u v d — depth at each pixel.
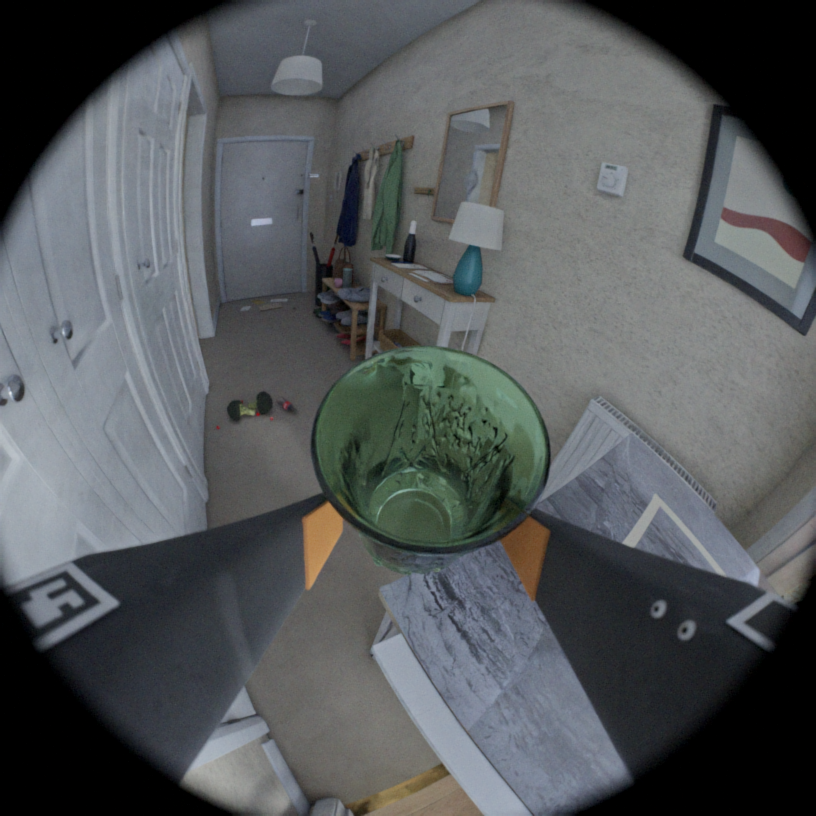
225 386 1.791
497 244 0.965
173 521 0.687
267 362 2.093
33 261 0.153
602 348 0.827
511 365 1.218
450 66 0.844
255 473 1.294
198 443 1.251
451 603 0.239
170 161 0.737
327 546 0.083
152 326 0.791
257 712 0.495
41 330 0.201
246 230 2.699
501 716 0.145
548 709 0.144
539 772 0.090
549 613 0.053
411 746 0.485
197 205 1.585
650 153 0.427
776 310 0.272
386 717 0.571
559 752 0.103
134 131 0.337
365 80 1.529
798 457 0.256
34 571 0.111
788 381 0.281
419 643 0.205
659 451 0.642
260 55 0.920
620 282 0.705
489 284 1.212
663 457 0.648
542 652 0.195
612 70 0.336
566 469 0.942
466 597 0.245
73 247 0.259
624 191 0.569
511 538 0.087
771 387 0.332
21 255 0.123
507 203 0.984
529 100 0.660
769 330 0.312
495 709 0.151
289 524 0.059
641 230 0.579
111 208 0.364
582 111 0.526
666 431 0.665
